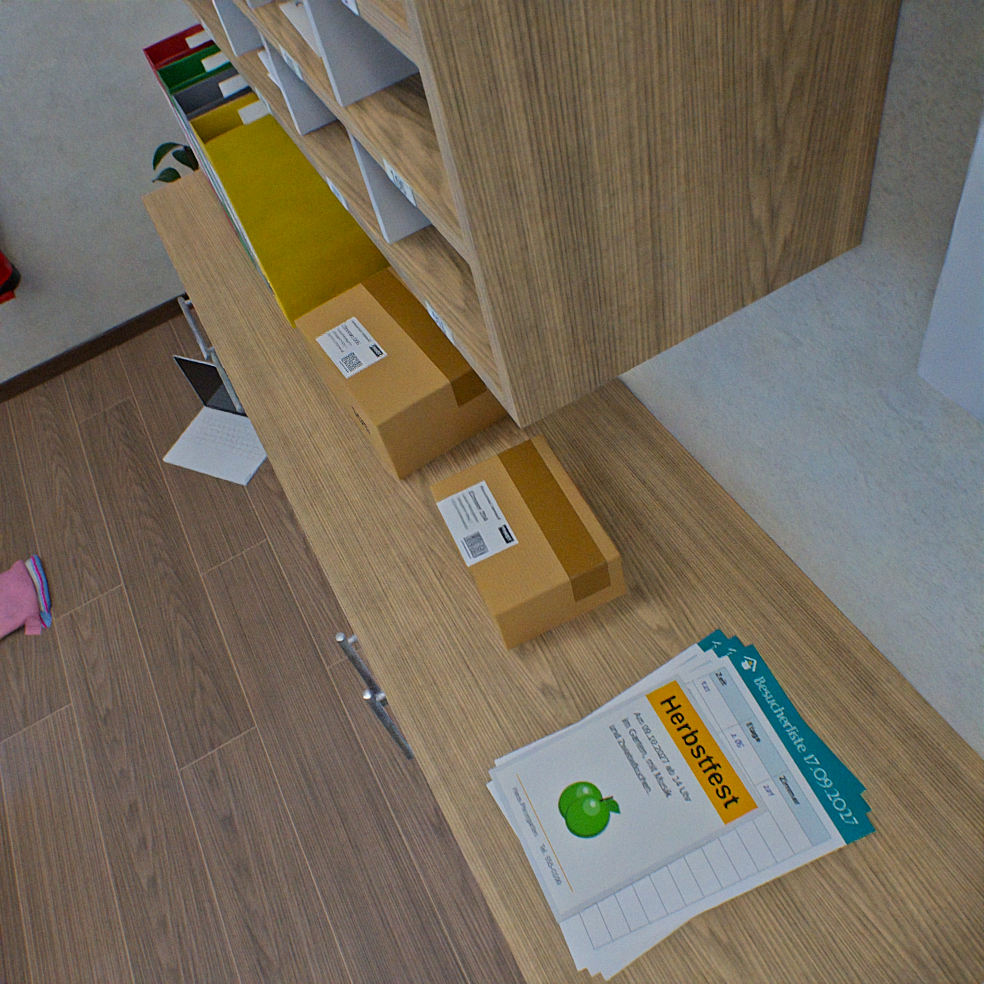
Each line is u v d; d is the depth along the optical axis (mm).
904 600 816
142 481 2427
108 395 2675
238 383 1353
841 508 837
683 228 536
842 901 782
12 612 2222
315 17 570
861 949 758
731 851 822
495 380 595
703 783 860
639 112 466
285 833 1758
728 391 929
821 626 936
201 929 1680
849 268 655
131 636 2122
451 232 511
